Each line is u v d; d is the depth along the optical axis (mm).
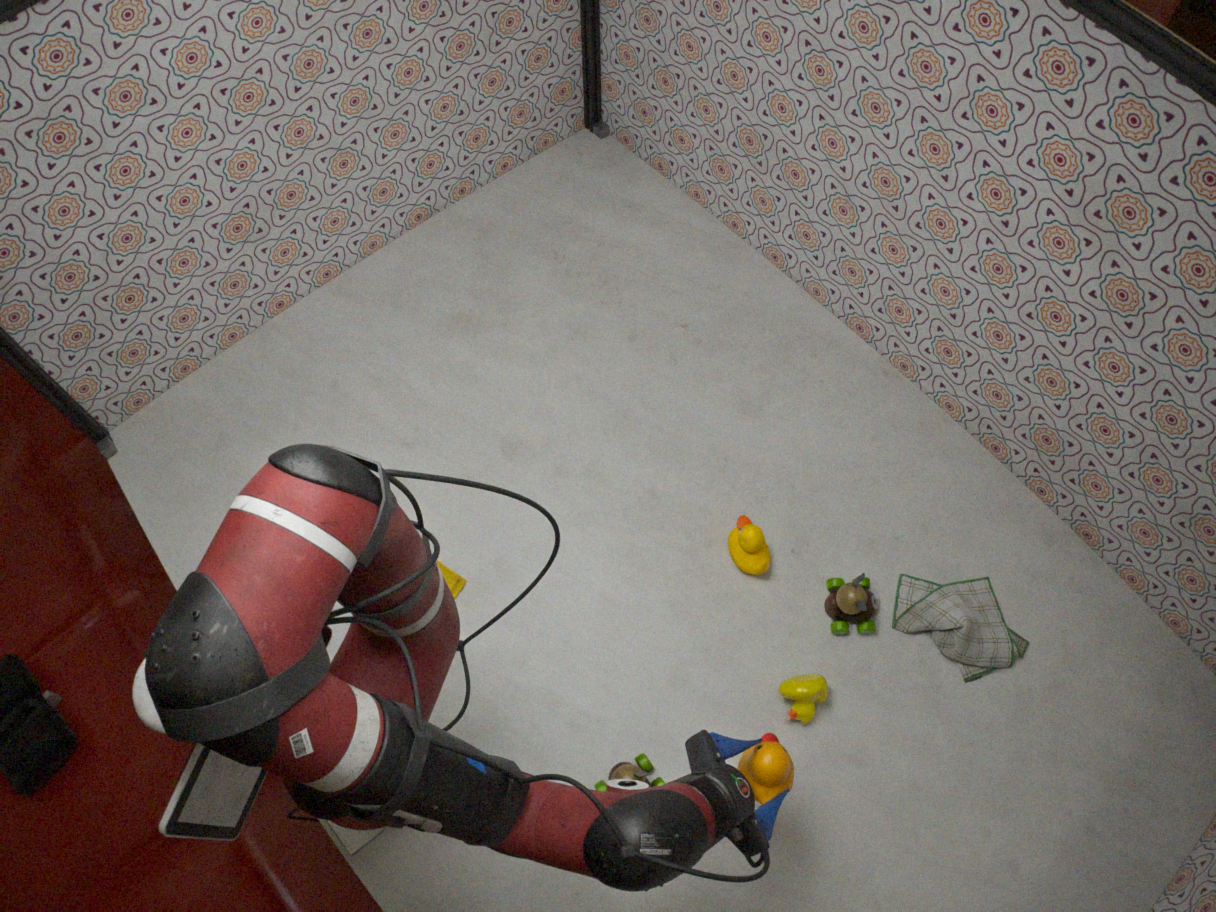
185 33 1030
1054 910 1068
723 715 1226
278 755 542
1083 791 1149
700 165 1607
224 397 1496
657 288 1595
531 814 761
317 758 562
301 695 542
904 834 1136
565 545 1356
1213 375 933
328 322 1571
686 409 1471
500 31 1439
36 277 1129
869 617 1264
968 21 924
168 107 1099
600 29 1566
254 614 517
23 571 2196
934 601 1280
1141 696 1213
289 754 546
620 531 1366
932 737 1201
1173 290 917
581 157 1767
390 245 1658
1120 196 904
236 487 1410
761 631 1285
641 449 1435
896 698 1231
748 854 837
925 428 1449
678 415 1465
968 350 1317
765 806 909
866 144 1215
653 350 1529
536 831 751
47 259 1124
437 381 1504
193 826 683
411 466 1425
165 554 1352
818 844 1135
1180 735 1179
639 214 1686
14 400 2477
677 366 1512
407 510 1387
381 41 1282
